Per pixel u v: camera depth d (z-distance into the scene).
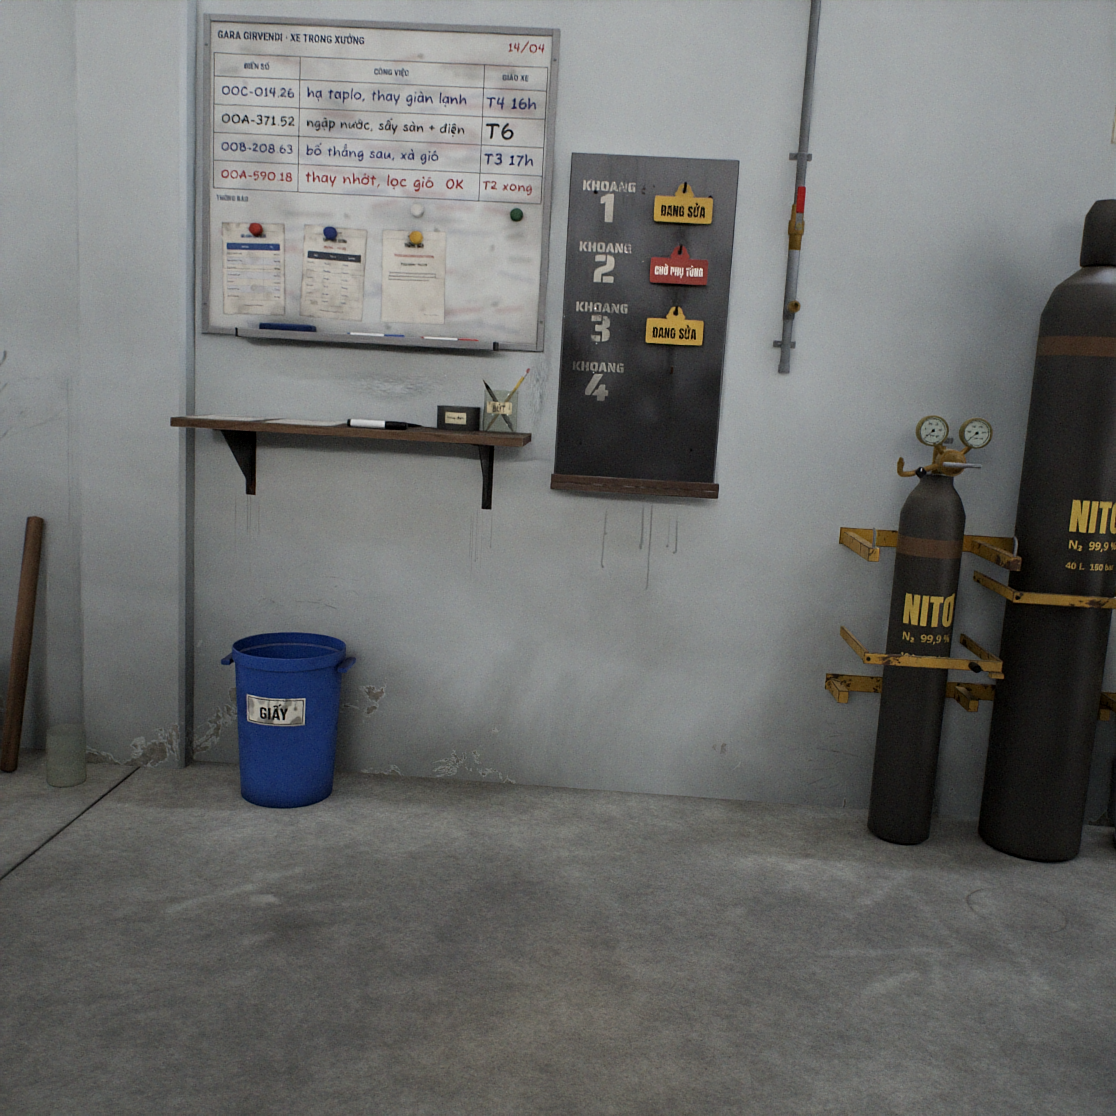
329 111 2.520
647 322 2.509
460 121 2.508
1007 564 2.357
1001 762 2.487
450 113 2.507
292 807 2.526
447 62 2.490
